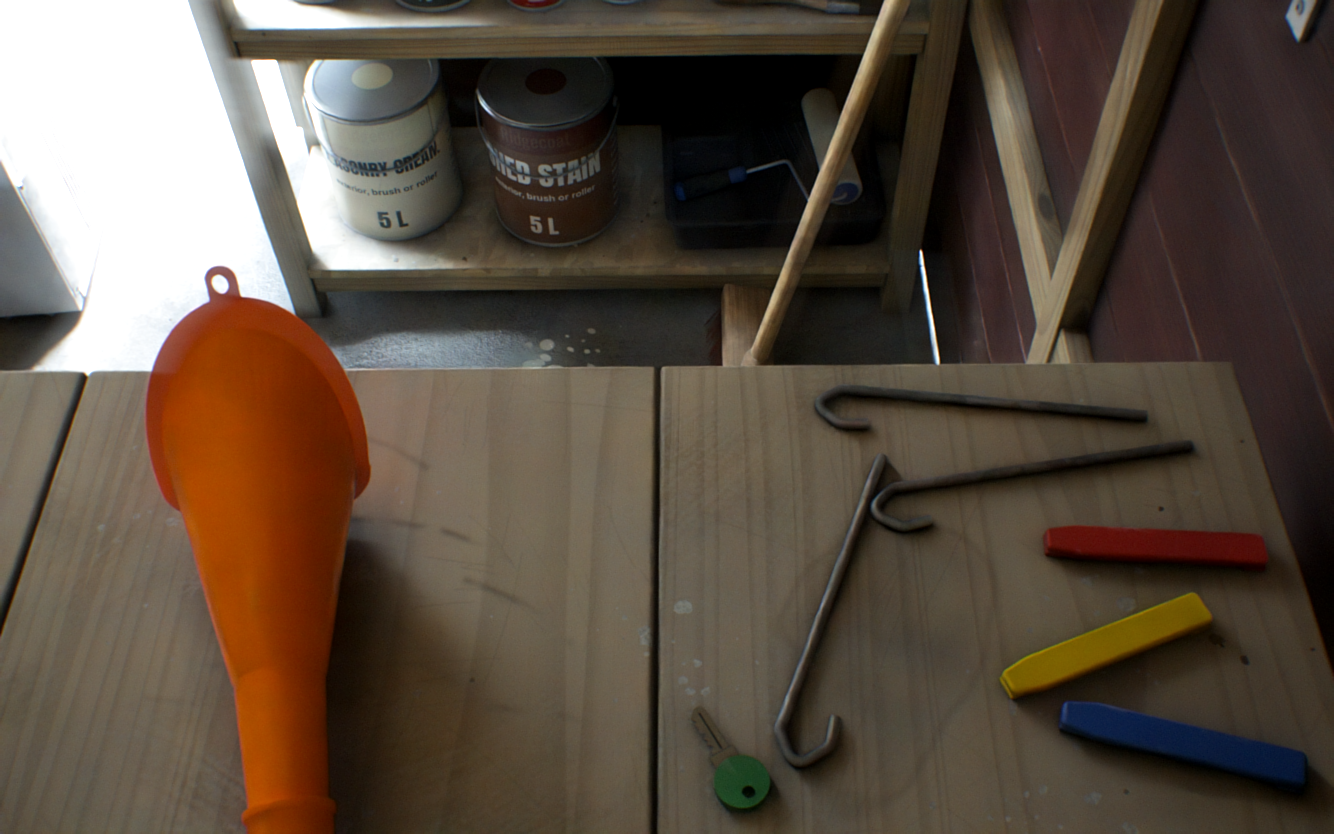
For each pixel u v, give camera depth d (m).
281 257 1.803
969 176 1.605
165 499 0.631
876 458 0.697
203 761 0.601
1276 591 0.649
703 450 0.707
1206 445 0.705
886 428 0.714
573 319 1.895
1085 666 0.616
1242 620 0.640
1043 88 1.268
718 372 0.739
